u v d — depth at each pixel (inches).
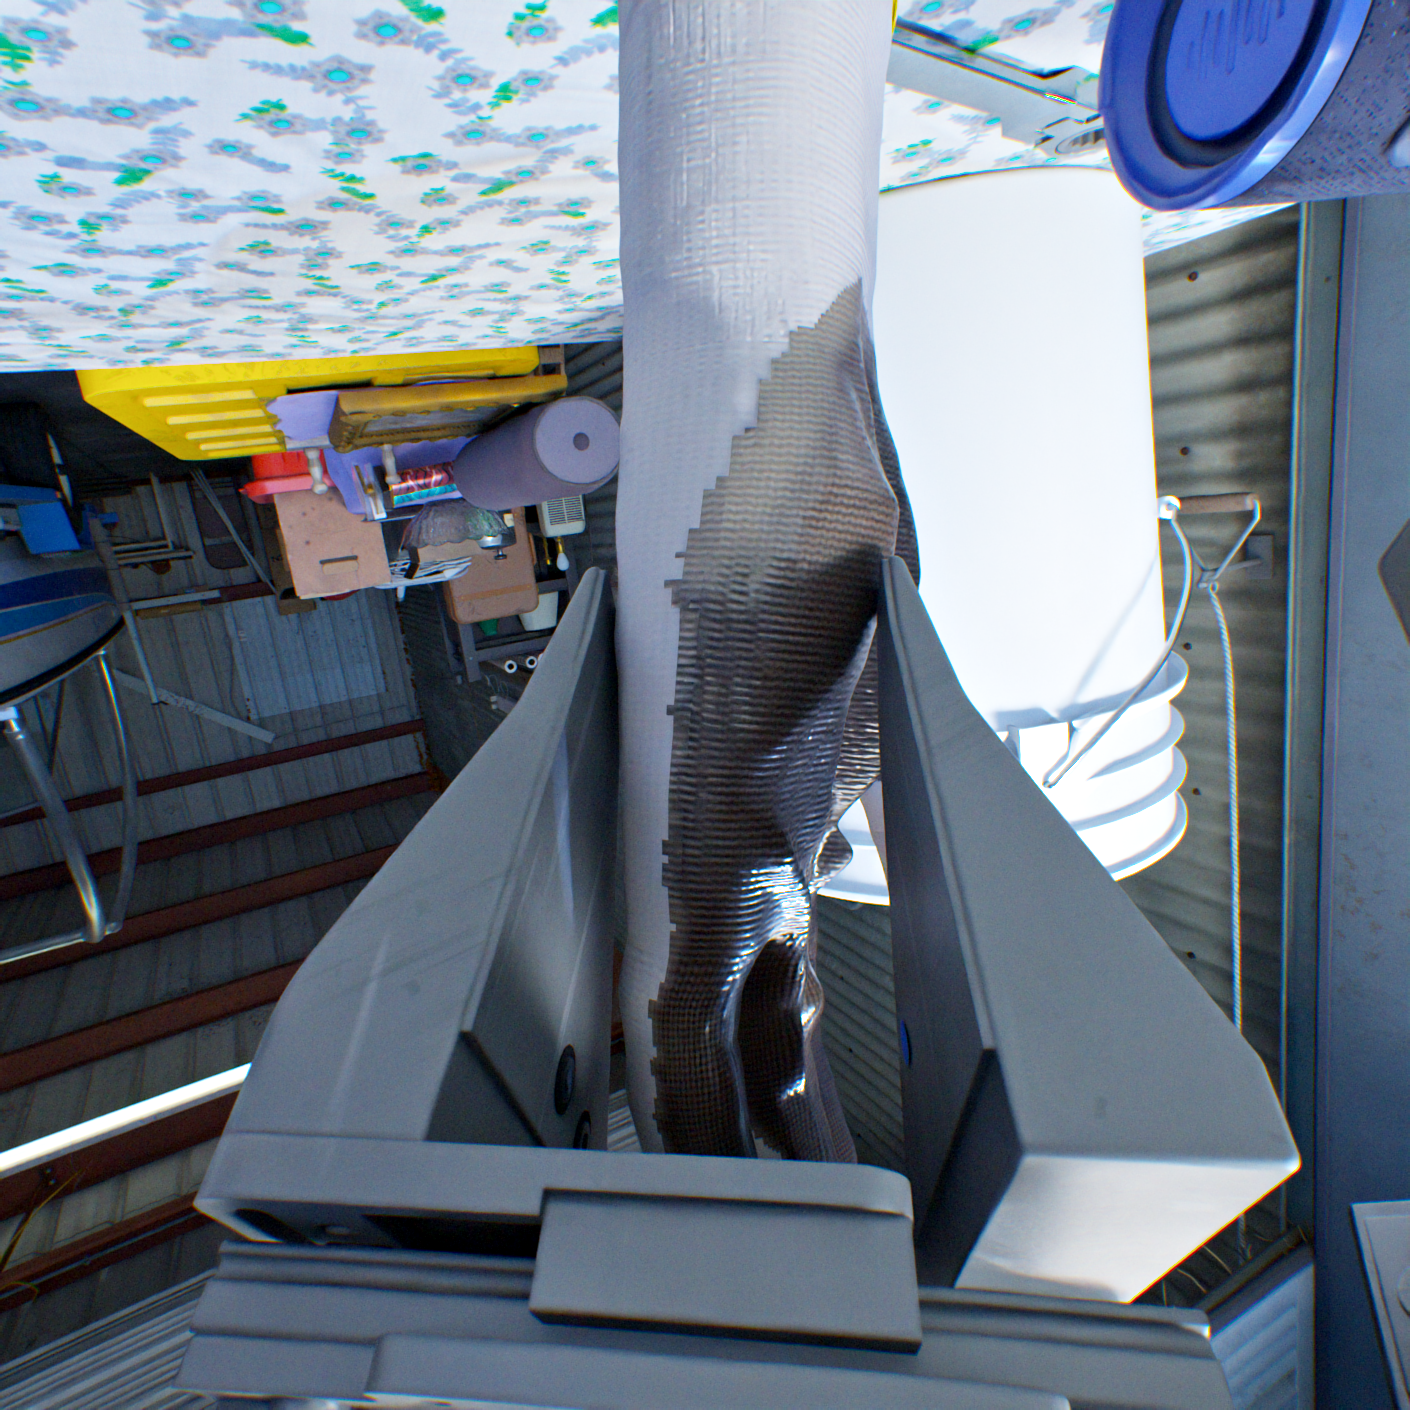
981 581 17.82
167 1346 111.07
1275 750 58.99
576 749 4.45
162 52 9.23
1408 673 45.50
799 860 5.22
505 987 3.55
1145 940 3.15
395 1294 2.89
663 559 4.66
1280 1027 62.60
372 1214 2.91
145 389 37.56
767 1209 2.75
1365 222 43.09
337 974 3.41
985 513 17.56
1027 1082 2.86
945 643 18.15
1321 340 48.46
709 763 4.61
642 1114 5.00
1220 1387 2.52
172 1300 118.90
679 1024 4.81
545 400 47.94
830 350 4.98
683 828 4.64
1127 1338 2.64
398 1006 3.29
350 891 311.72
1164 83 9.65
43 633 160.89
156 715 350.39
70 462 265.63
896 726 4.46
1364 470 45.22
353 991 3.35
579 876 4.56
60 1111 215.51
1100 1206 3.05
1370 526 45.52
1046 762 18.01
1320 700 52.52
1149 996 3.01
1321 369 48.75
